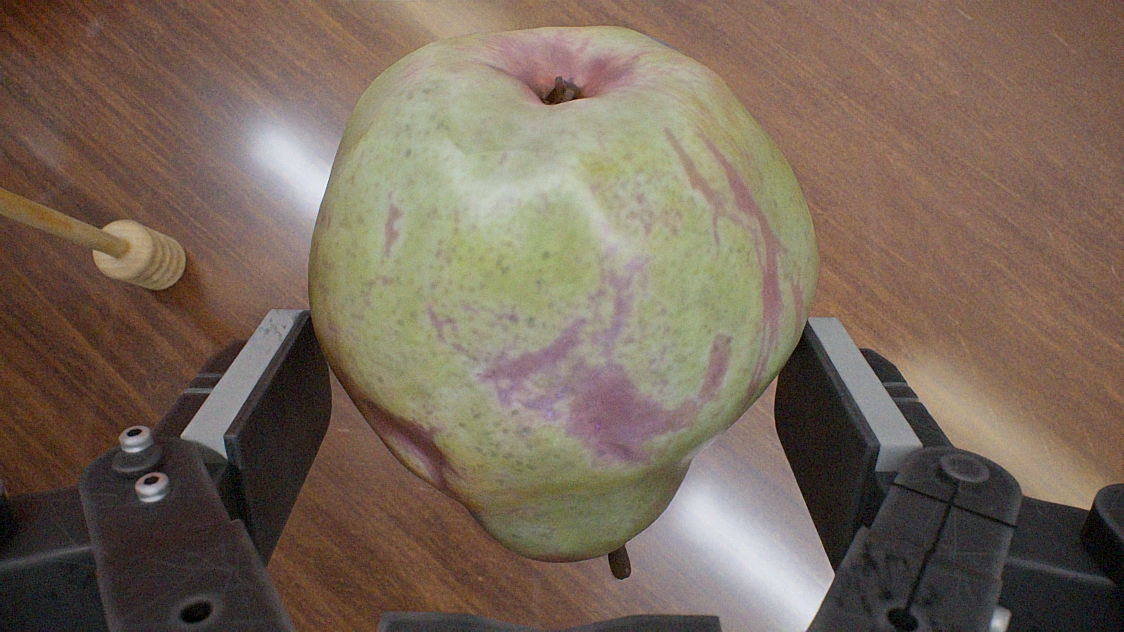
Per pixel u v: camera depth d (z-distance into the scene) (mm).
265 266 299
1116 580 83
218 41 311
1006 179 298
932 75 304
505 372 101
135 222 277
